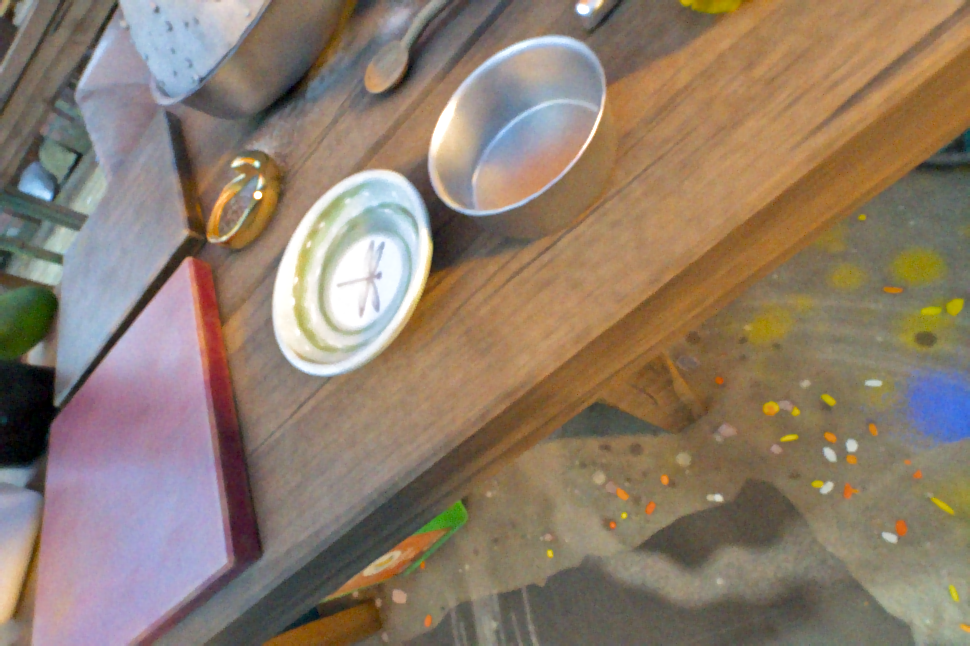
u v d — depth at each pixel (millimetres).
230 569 189
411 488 175
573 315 146
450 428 161
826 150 121
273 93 282
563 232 157
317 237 213
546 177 164
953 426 611
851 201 191
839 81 122
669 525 764
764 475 711
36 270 3816
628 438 838
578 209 147
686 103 144
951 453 604
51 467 322
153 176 370
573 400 225
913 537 604
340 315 199
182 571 201
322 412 201
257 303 257
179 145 382
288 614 296
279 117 306
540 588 851
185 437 230
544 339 150
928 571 589
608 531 814
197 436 224
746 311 787
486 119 175
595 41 172
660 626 730
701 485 754
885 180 191
